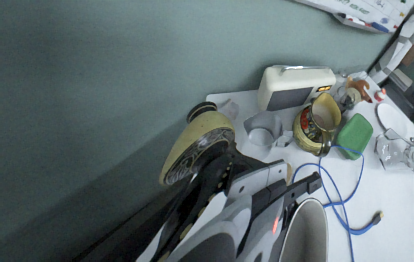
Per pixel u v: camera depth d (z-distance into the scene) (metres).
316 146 0.285
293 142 0.320
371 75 0.938
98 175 0.262
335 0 0.380
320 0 0.348
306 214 0.193
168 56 0.201
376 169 0.347
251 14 0.270
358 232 0.217
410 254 0.238
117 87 0.190
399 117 0.634
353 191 0.269
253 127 0.291
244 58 0.318
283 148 0.293
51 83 0.165
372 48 0.798
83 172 0.245
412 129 0.607
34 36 0.143
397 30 0.892
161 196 0.084
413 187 0.336
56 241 0.307
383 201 0.275
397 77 1.395
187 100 0.268
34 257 0.304
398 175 0.353
